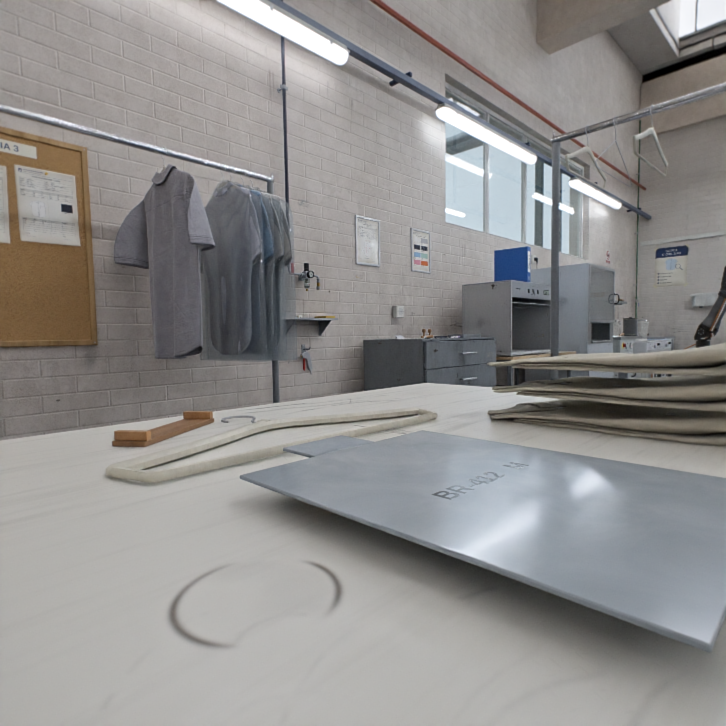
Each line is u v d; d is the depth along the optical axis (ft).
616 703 0.496
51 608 0.690
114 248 6.914
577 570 0.641
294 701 0.504
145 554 0.853
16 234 6.335
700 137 23.434
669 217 24.456
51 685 0.537
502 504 0.890
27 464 1.497
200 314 6.056
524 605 0.672
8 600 0.715
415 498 0.930
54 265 6.641
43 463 1.505
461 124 12.566
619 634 0.607
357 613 0.658
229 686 0.527
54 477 1.348
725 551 0.693
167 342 6.664
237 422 2.160
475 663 0.556
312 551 0.849
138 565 0.812
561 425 1.902
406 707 0.493
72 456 1.587
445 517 0.831
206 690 0.522
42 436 1.932
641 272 25.439
